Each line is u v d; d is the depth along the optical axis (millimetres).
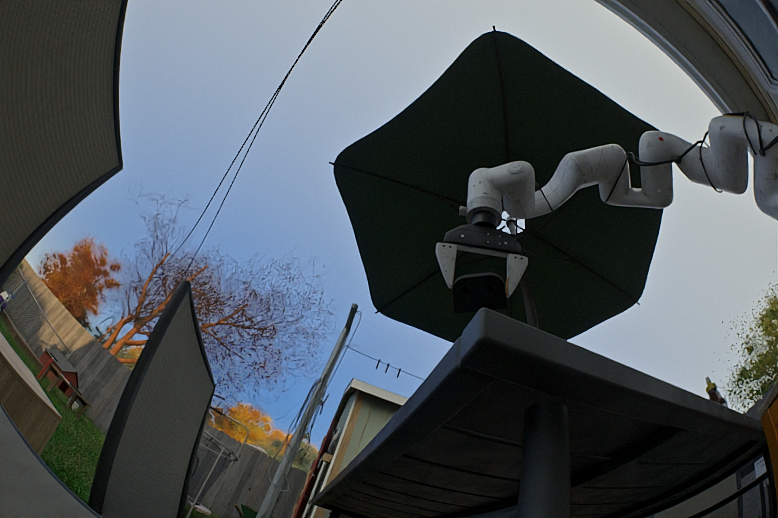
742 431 147
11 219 178
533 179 555
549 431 146
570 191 569
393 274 1852
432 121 1242
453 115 1225
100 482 182
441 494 394
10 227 179
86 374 4410
